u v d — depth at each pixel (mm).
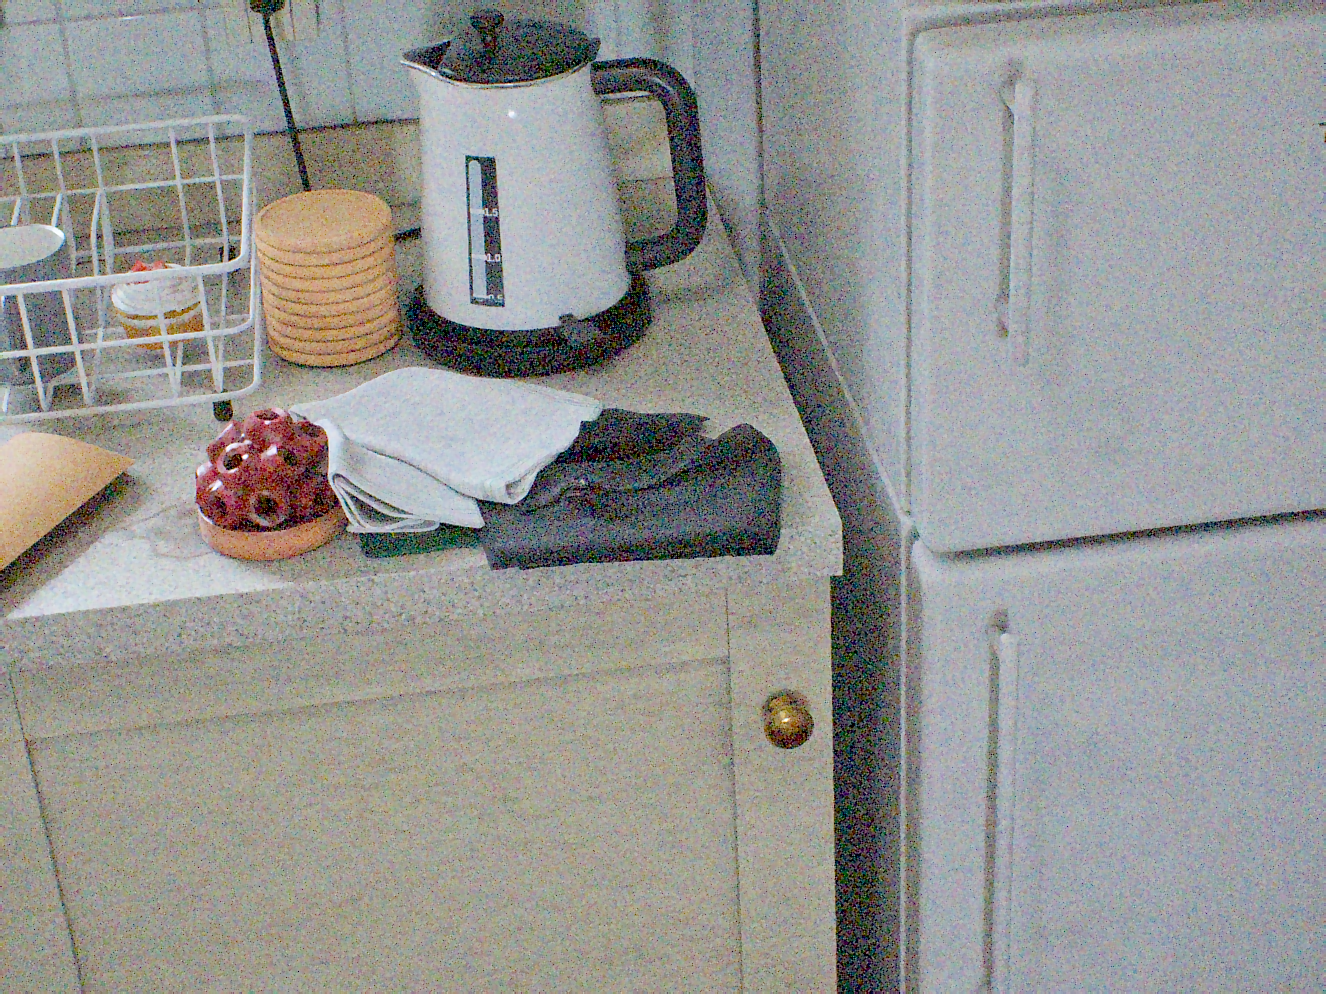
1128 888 1648
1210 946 1685
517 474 1550
